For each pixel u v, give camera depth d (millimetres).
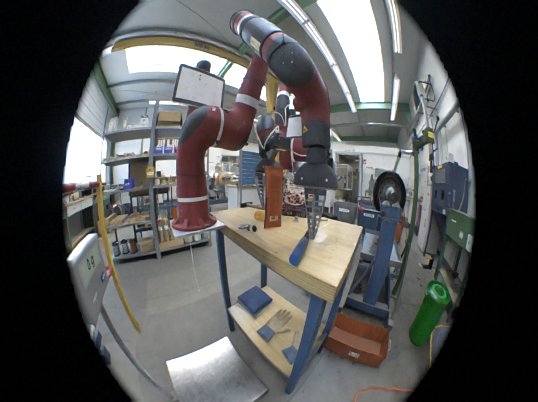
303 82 208
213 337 740
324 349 658
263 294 902
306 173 342
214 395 305
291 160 890
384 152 4642
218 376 426
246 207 891
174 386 242
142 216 1362
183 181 413
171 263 1494
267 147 543
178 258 1652
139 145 3903
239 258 1912
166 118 1384
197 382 341
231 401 299
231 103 5876
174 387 236
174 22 986
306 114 298
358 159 7926
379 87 3035
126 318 443
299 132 911
